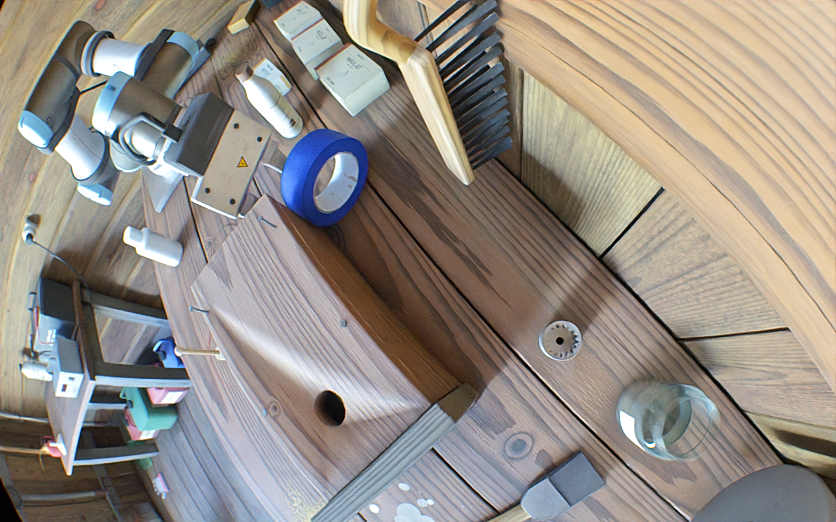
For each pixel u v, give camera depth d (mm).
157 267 412
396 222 432
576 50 169
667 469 341
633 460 347
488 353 386
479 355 385
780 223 134
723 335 302
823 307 135
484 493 337
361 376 242
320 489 212
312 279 264
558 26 164
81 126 187
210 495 975
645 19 120
